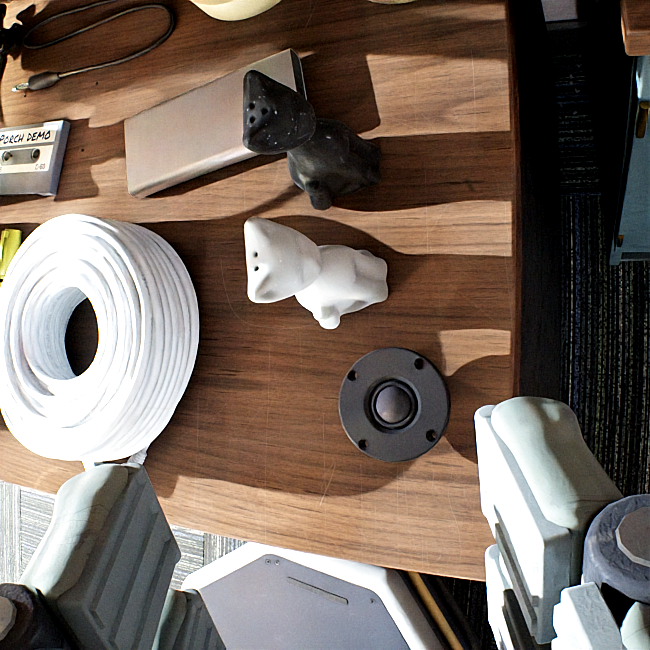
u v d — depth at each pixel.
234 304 0.394
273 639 0.887
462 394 0.329
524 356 0.459
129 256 0.365
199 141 0.399
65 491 0.083
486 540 0.315
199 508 0.393
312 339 0.369
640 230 0.638
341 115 0.374
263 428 0.378
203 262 0.408
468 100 0.340
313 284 0.301
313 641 0.859
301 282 0.270
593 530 0.058
